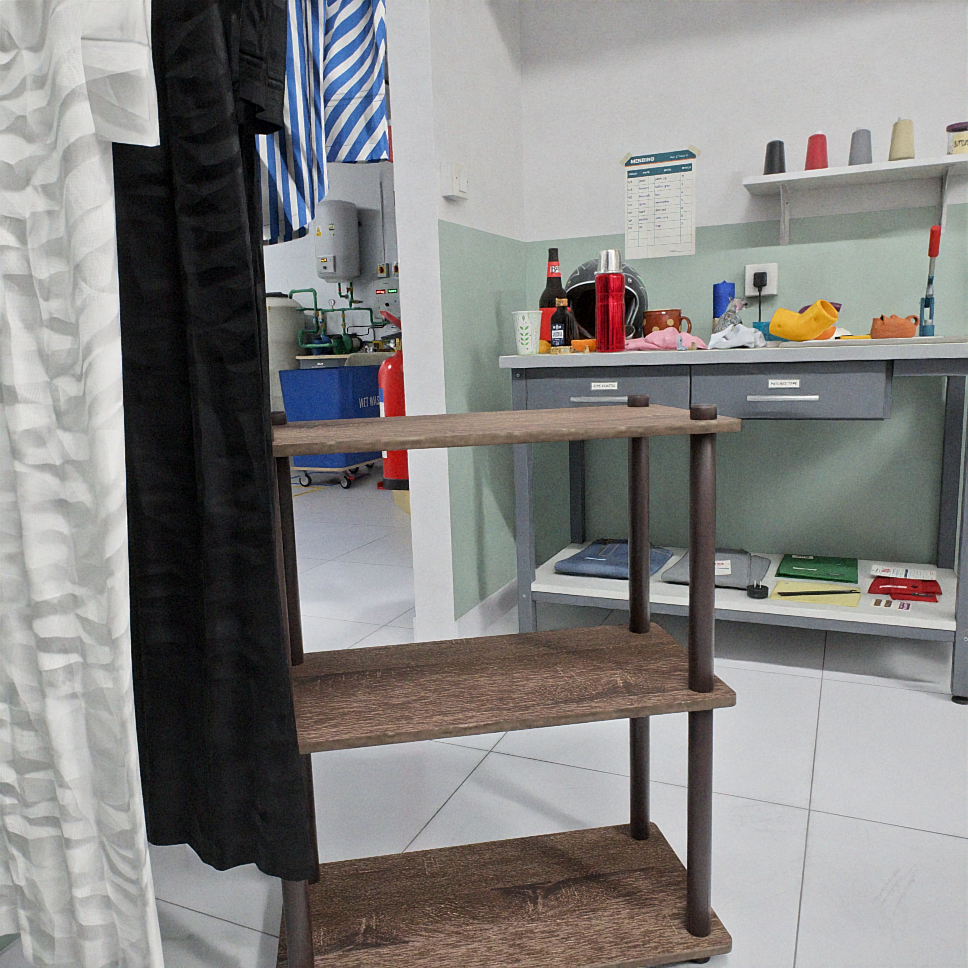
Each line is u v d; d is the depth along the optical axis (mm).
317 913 1183
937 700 1879
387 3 2059
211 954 1166
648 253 2502
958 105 2126
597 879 1235
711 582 1030
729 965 1111
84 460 634
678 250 2465
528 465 2189
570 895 1202
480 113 2311
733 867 1315
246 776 841
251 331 740
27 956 757
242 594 801
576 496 2641
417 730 977
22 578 697
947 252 2188
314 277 8702
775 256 2360
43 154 602
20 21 587
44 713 708
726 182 2382
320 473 5678
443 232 2130
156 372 807
